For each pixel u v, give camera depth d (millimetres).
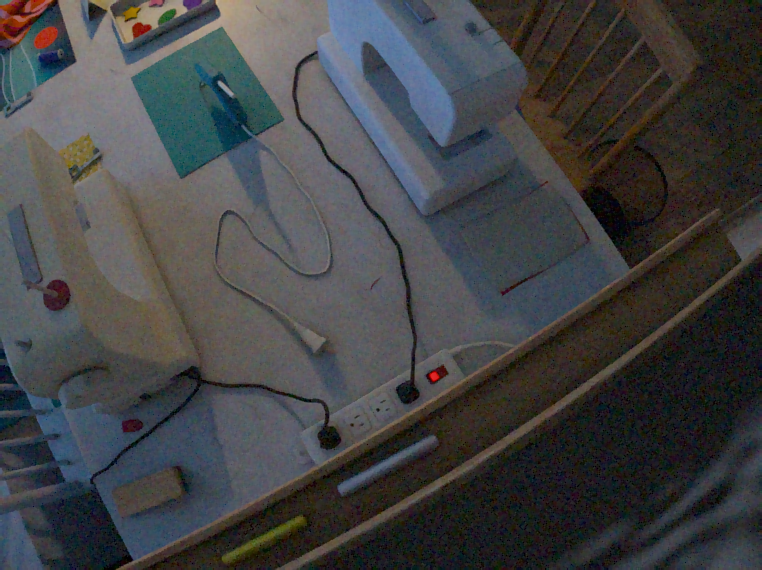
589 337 343
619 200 1561
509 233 791
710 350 222
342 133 835
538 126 1162
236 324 755
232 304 763
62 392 483
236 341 749
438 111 589
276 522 312
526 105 1176
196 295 766
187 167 819
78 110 855
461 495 265
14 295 485
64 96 864
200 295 766
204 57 876
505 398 333
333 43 791
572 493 170
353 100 791
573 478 185
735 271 320
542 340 332
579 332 344
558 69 1737
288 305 762
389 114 756
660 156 1652
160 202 805
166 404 724
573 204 805
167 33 896
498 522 188
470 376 328
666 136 1674
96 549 1136
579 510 151
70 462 964
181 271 775
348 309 761
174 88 860
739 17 1851
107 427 713
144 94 858
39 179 525
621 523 124
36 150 548
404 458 314
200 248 785
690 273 355
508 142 747
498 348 747
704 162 1650
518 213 799
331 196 806
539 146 831
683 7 1848
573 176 1129
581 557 120
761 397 134
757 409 129
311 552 287
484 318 758
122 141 835
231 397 728
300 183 812
